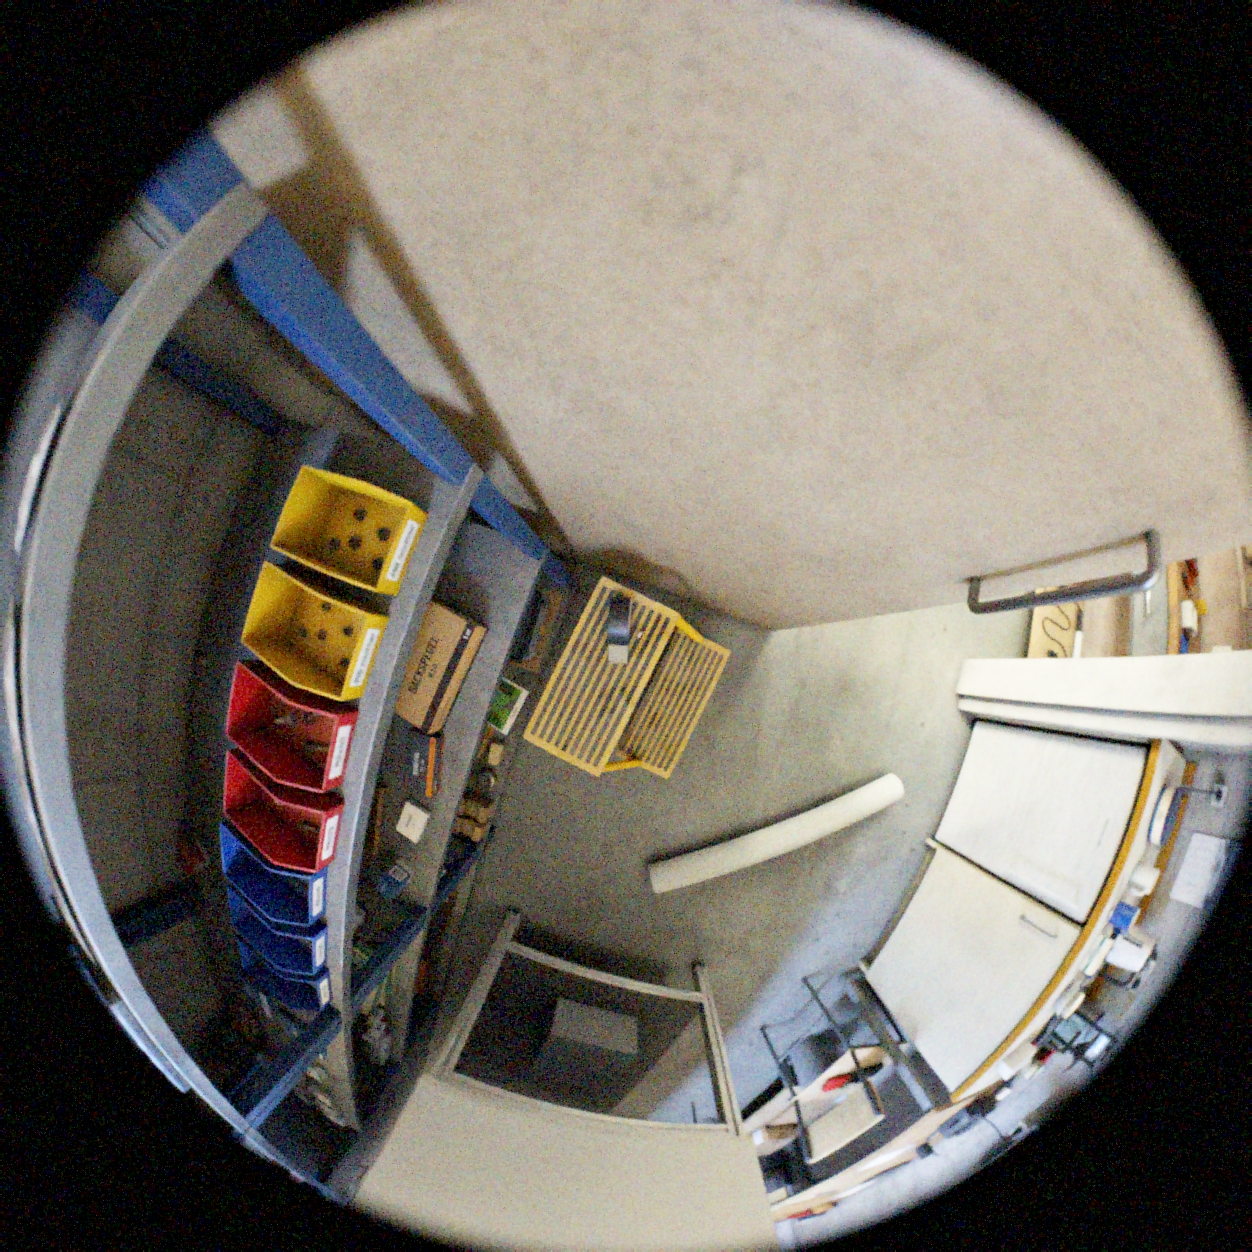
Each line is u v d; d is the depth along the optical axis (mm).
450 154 101
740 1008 1114
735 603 1045
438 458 331
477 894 1186
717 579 866
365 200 127
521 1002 919
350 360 183
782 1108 816
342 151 78
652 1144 336
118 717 225
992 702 1048
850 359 189
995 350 121
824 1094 638
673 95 64
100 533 171
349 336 171
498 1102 391
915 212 80
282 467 402
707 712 1247
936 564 375
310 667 354
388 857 710
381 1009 632
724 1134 372
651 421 353
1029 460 170
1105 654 875
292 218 124
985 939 641
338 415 540
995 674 1044
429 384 395
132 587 243
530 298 226
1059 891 491
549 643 1154
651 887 1187
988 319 107
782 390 245
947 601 449
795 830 1109
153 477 237
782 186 99
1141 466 92
